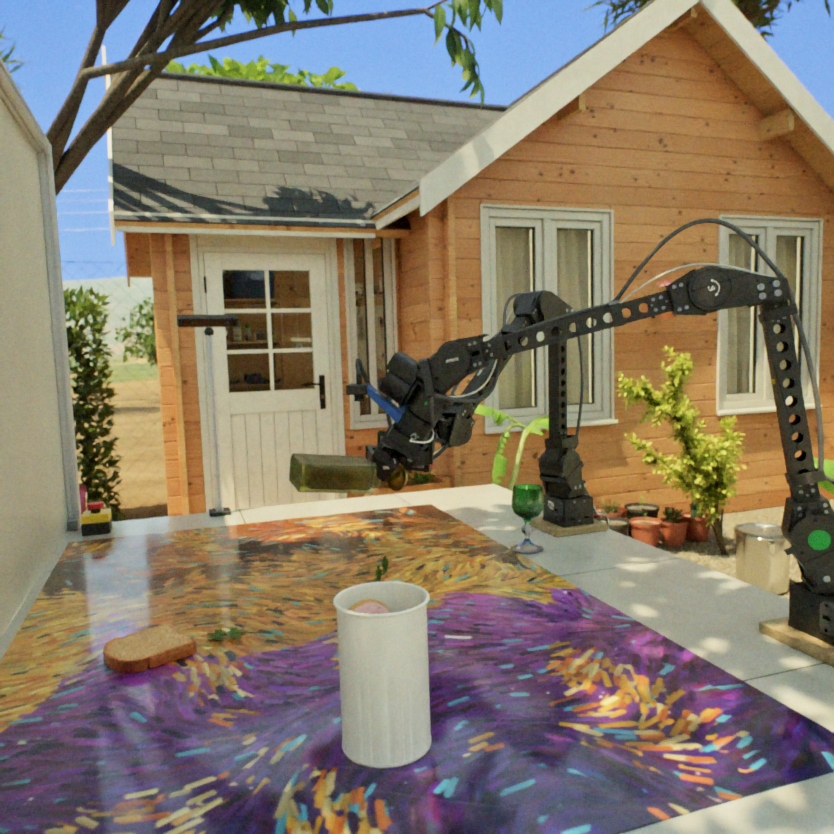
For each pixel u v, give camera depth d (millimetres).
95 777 777
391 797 724
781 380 1032
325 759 796
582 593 1302
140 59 3734
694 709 879
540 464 1746
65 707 936
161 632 1130
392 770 771
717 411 4948
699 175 4747
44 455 1666
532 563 1491
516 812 695
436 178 3802
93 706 936
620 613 1199
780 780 733
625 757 782
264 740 839
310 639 1131
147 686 987
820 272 5165
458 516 1941
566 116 4252
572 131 4390
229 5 3989
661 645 1068
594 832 663
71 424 1926
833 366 5309
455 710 894
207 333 2000
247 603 1305
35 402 1601
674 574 1399
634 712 876
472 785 740
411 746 783
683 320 4799
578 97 4122
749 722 846
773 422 5151
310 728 863
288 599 1319
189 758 807
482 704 907
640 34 4165
